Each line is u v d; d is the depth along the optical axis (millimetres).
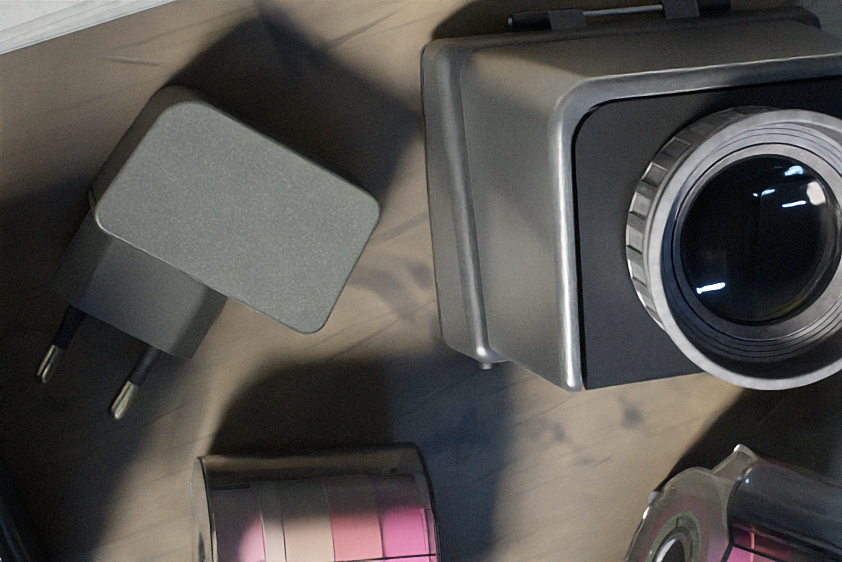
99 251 411
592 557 482
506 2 446
